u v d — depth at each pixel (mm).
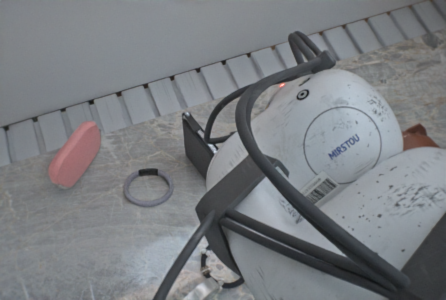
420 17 944
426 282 201
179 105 847
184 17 766
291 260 247
